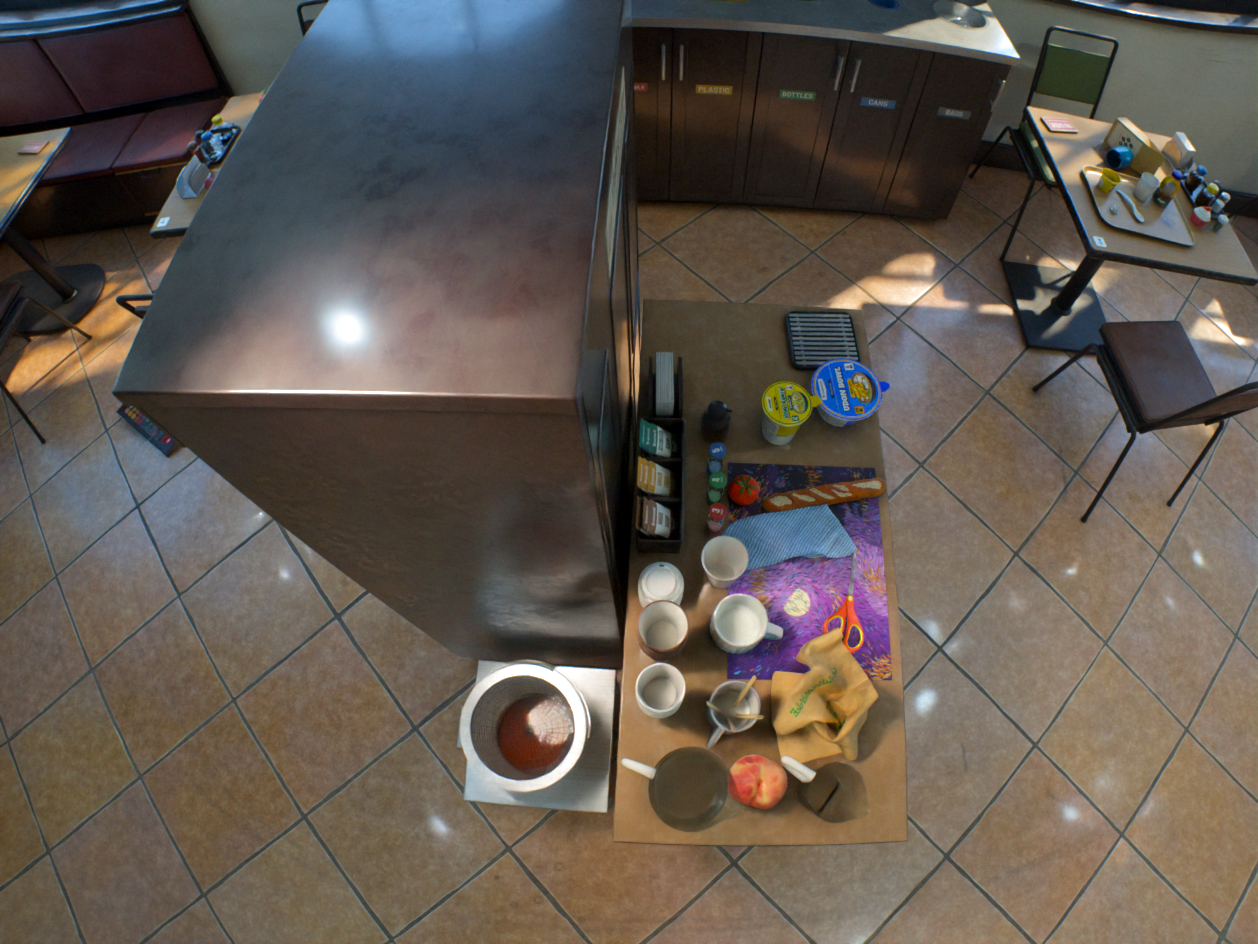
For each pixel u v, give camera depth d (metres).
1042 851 1.692
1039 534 2.140
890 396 2.389
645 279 2.644
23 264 2.914
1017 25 2.273
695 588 1.227
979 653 1.977
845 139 2.382
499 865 1.756
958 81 2.075
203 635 2.054
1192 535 2.107
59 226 2.870
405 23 0.906
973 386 2.402
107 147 2.614
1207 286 2.644
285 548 2.187
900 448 2.297
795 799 1.060
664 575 1.162
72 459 2.368
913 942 1.610
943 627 2.019
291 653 2.032
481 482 0.790
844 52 2.042
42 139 2.242
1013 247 2.716
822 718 1.056
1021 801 1.766
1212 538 2.097
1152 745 1.797
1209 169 2.690
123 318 2.683
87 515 2.254
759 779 1.012
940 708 1.910
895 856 1.728
